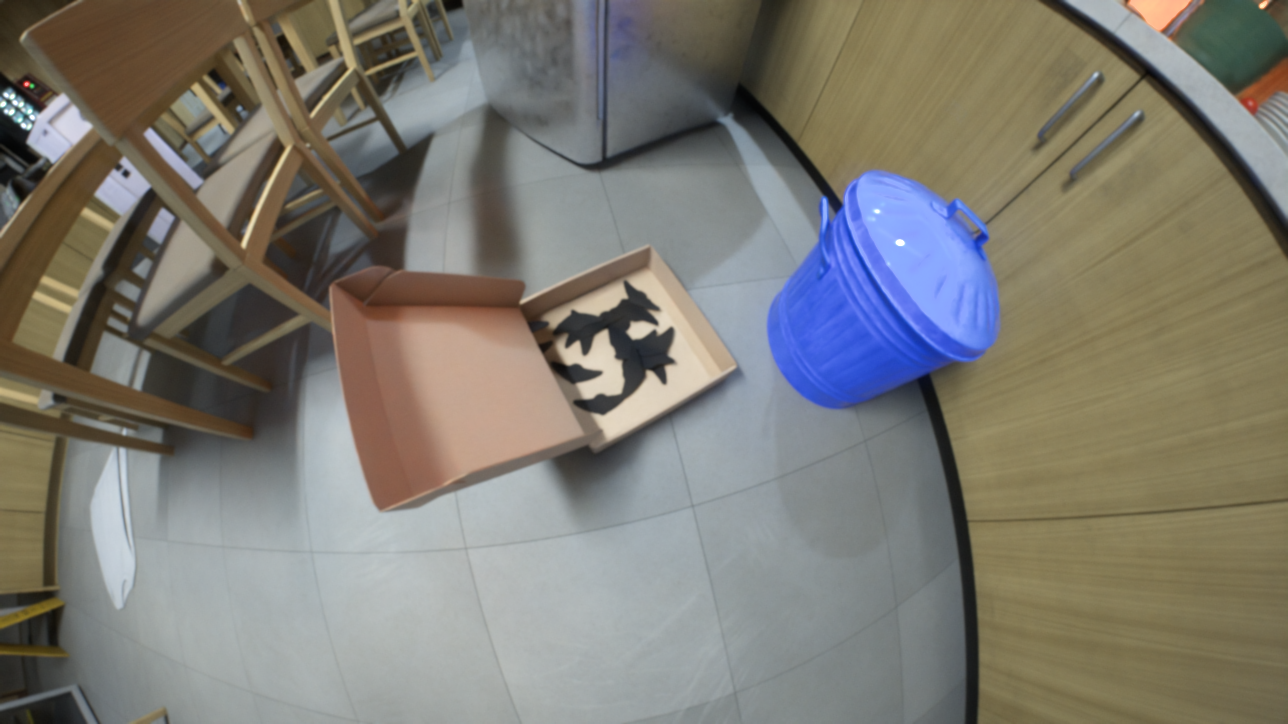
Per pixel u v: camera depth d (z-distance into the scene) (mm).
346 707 376
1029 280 323
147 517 404
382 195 864
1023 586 311
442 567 542
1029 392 352
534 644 503
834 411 687
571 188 868
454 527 573
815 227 876
